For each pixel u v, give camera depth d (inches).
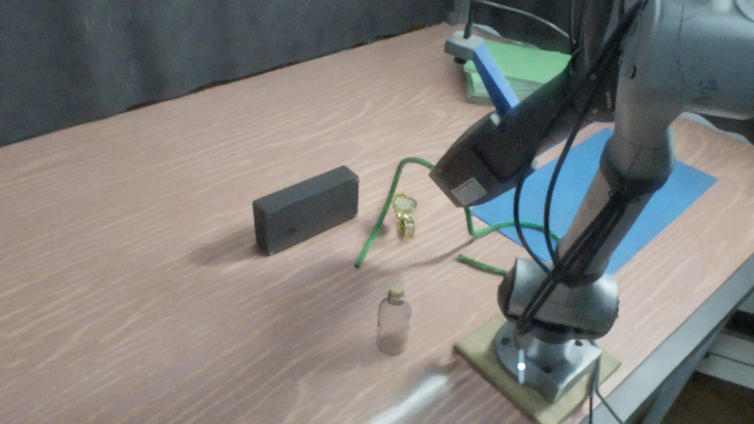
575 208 36.88
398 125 44.16
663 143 14.57
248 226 33.98
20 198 34.90
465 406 25.31
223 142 40.98
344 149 41.09
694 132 45.75
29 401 24.39
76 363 25.98
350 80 49.75
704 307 30.94
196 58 45.92
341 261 32.07
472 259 32.23
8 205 34.32
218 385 25.48
